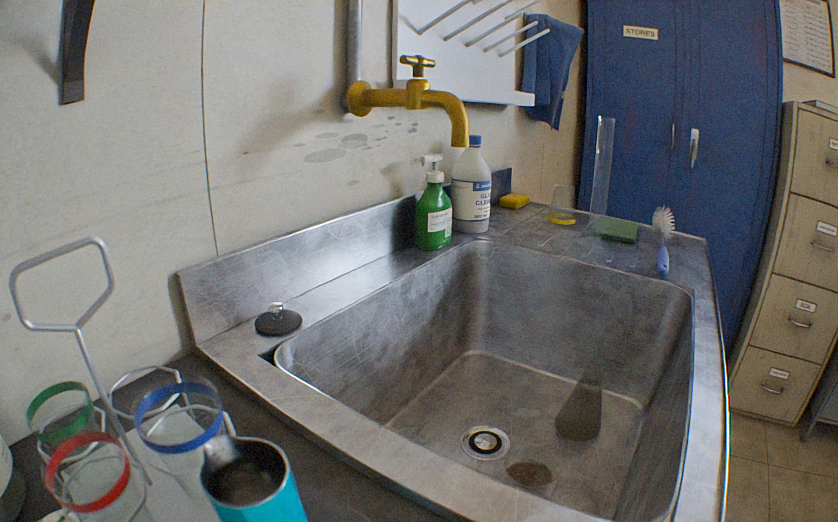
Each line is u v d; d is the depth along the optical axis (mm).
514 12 848
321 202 570
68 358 299
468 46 754
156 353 396
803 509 793
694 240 834
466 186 780
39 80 216
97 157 295
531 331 782
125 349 360
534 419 662
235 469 207
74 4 211
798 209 1033
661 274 626
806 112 901
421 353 708
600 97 1497
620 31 1343
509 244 766
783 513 822
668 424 394
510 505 253
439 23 666
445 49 702
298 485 277
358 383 575
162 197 369
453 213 819
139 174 340
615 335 684
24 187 234
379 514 257
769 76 1034
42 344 272
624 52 1369
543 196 1417
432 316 716
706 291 575
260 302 500
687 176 1391
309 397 362
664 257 655
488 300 818
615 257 713
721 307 1446
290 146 499
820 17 966
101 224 315
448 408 694
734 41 1074
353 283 597
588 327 712
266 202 490
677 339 580
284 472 208
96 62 261
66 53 227
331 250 590
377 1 546
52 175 257
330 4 477
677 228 1481
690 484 245
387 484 280
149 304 380
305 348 477
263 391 365
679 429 327
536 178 1313
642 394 670
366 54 563
